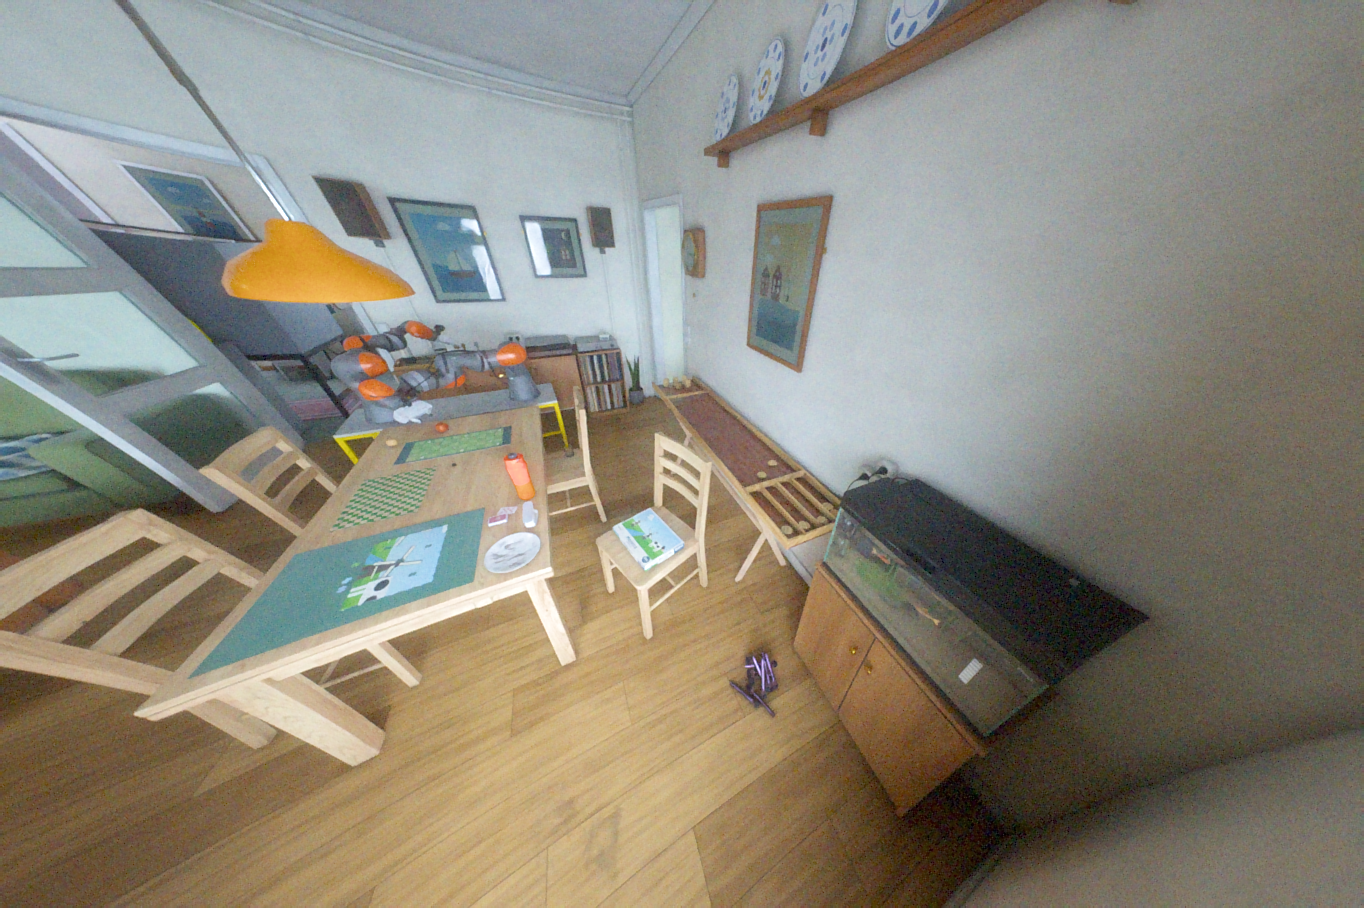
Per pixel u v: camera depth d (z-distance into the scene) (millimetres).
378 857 1250
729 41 1706
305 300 1102
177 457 2466
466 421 2280
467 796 1341
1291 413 650
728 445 2110
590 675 1662
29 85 2239
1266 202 636
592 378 3744
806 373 1691
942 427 1135
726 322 2328
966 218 959
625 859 1213
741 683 1641
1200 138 671
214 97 2368
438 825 1291
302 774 1427
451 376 2311
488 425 2239
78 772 1516
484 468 1835
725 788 1346
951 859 1246
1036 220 842
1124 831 807
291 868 1257
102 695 1712
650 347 4212
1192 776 837
